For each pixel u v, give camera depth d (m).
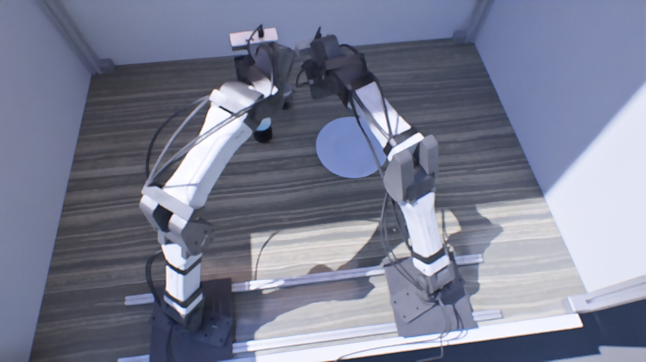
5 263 0.875
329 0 1.252
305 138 1.230
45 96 1.084
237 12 1.249
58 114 1.137
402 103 1.302
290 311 0.973
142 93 1.317
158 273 1.018
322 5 1.265
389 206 1.116
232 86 0.623
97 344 0.933
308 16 1.297
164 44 1.326
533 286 1.007
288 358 0.923
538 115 1.122
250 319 0.963
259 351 0.928
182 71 1.367
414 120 1.268
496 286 1.006
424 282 0.855
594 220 0.951
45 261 1.011
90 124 1.252
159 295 0.964
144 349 0.928
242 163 1.184
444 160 1.193
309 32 1.357
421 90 1.331
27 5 1.047
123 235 1.068
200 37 1.318
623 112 0.837
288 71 0.671
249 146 1.214
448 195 1.134
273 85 0.624
